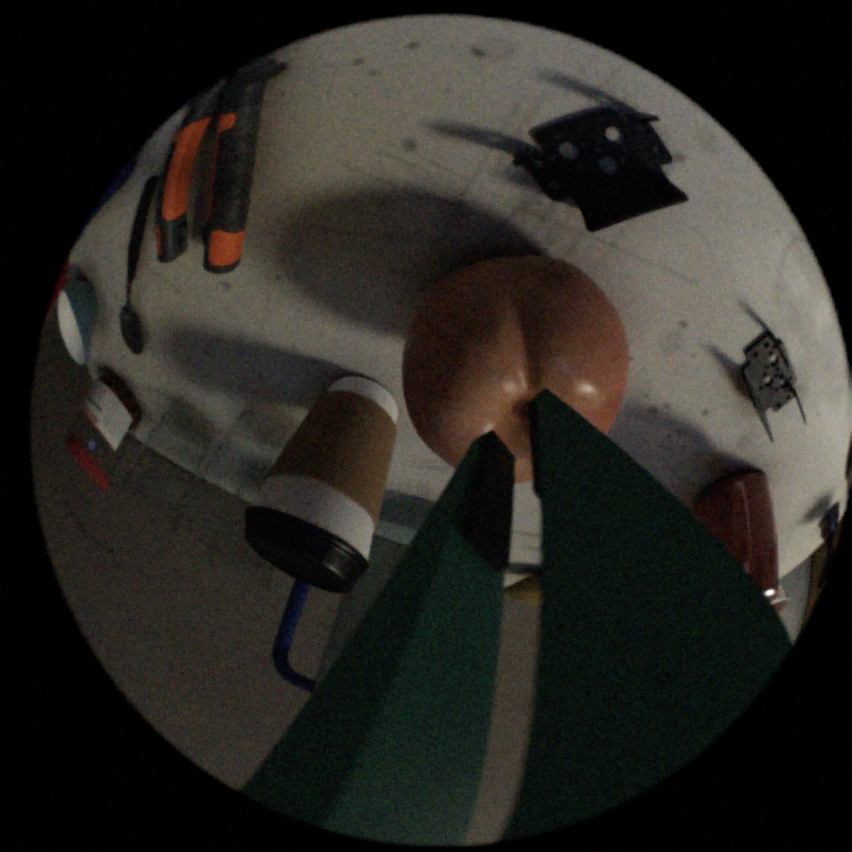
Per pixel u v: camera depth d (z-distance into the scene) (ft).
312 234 0.496
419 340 0.371
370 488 0.601
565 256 0.448
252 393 0.846
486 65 0.245
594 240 0.416
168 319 0.699
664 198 0.284
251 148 0.325
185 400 0.963
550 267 0.345
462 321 0.336
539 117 0.299
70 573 0.832
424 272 0.520
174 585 1.176
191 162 0.338
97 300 0.676
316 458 0.567
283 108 0.312
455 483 0.188
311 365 0.725
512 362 0.330
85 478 1.193
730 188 0.255
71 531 0.984
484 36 0.193
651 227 0.370
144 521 1.264
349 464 0.584
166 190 0.338
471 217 0.437
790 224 0.204
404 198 0.432
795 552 0.882
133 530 1.214
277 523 0.496
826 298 0.231
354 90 0.295
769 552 0.492
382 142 0.366
